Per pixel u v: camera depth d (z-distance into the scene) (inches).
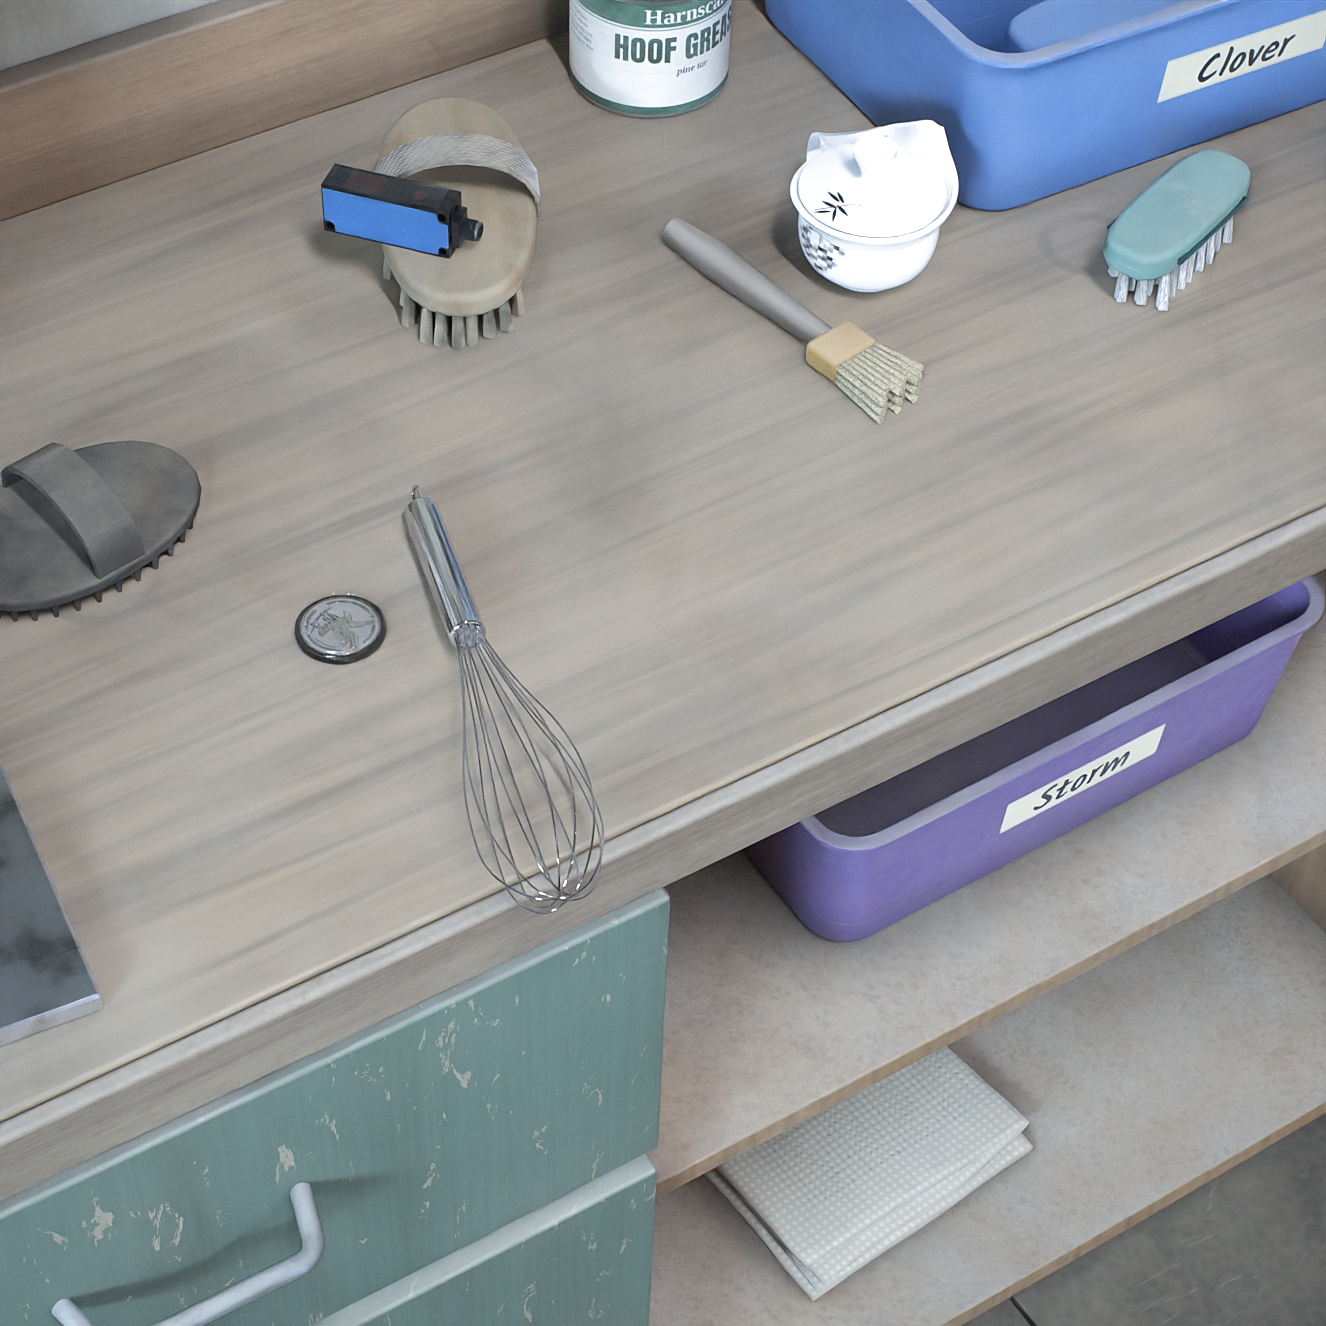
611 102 66.72
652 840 51.79
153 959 49.40
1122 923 69.70
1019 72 61.06
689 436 59.20
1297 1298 85.21
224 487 57.69
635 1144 60.04
